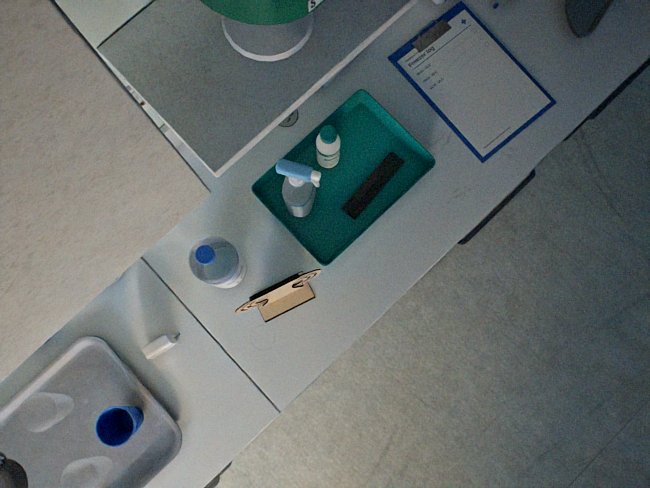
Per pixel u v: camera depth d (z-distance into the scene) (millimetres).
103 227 450
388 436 1934
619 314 2005
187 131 753
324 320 1108
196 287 1118
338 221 1138
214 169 744
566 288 2020
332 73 777
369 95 1145
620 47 1206
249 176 1156
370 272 1124
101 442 1065
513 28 1213
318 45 774
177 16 781
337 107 1182
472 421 1943
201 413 1078
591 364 1976
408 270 1125
